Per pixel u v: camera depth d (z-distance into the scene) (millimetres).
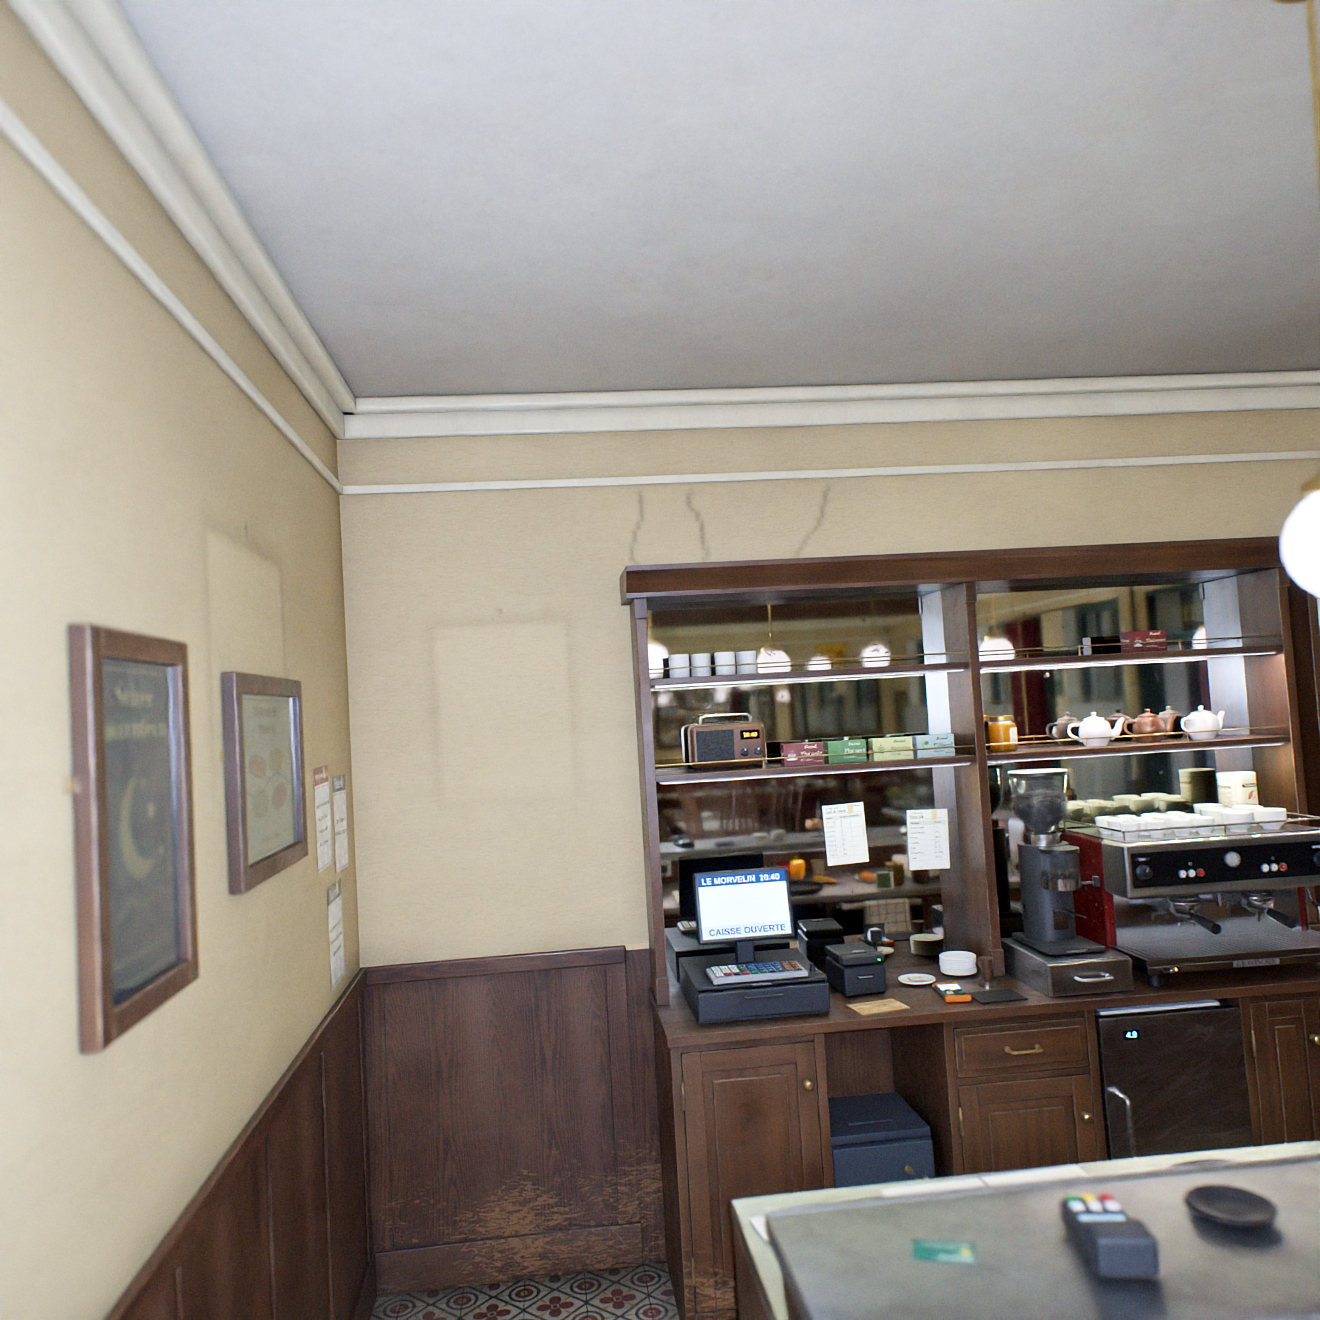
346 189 2238
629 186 2291
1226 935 3602
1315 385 4047
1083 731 3770
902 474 3888
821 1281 1444
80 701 1509
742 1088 3171
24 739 1380
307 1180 2748
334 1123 3097
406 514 3707
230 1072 2157
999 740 3709
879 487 3890
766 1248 1932
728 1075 3174
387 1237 3568
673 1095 3146
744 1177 3158
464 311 2933
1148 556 3672
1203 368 3904
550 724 3721
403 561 3698
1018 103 2064
